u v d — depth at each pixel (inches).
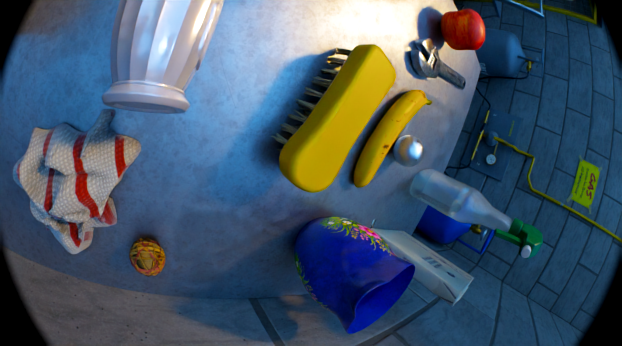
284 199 9.39
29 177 2.65
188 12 3.23
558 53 31.11
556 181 30.33
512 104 42.02
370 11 8.41
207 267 8.39
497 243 38.03
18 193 2.93
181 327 6.56
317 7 7.17
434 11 10.68
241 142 7.56
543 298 24.63
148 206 6.33
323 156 7.11
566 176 28.42
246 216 8.65
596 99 22.19
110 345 3.73
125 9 2.62
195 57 3.94
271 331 8.86
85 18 3.27
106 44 4.04
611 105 18.07
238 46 6.34
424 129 13.63
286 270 11.06
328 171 7.44
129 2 2.60
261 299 10.80
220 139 7.11
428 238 46.47
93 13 3.38
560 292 21.77
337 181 10.73
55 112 3.59
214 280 8.79
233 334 7.63
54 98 3.45
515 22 41.71
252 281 10.05
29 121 2.95
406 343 10.85
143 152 5.78
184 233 7.38
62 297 3.63
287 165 6.80
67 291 4.04
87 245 4.90
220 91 6.57
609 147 18.90
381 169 12.35
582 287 17.42
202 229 7.76
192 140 6.59
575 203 25.29
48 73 3.05
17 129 2.63
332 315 11.78
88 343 3.09
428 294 18.88
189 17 3.31
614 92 16.77
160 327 5.94
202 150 6.88
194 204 7.29
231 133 7.25
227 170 7.61
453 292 8.80
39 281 3.12
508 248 35.65
